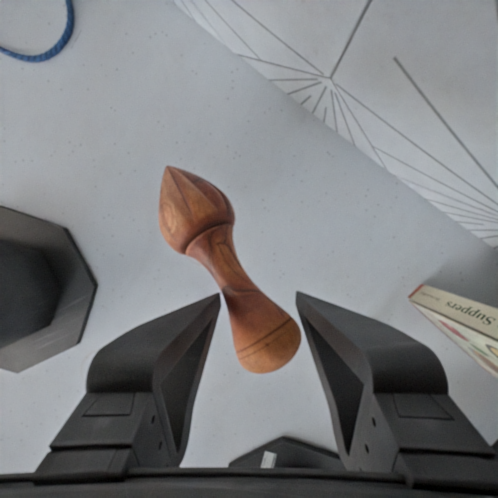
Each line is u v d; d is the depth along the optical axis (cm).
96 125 29.9
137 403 6.4
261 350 11.9
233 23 24.5
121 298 31.8
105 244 31.2
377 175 29.6
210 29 27.8
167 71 29.1
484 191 22.7
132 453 5.6
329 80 22.7
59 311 31.2
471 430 5.6
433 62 15.8
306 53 21.6
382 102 20.9
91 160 30.3
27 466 34.3
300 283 31.0
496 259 30.1
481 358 27.8
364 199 29.9
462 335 25.5
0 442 34.0
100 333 32.3
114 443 5.6
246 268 31.0
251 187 30.1
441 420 5.8
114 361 6.8
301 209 30.2
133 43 28.9
